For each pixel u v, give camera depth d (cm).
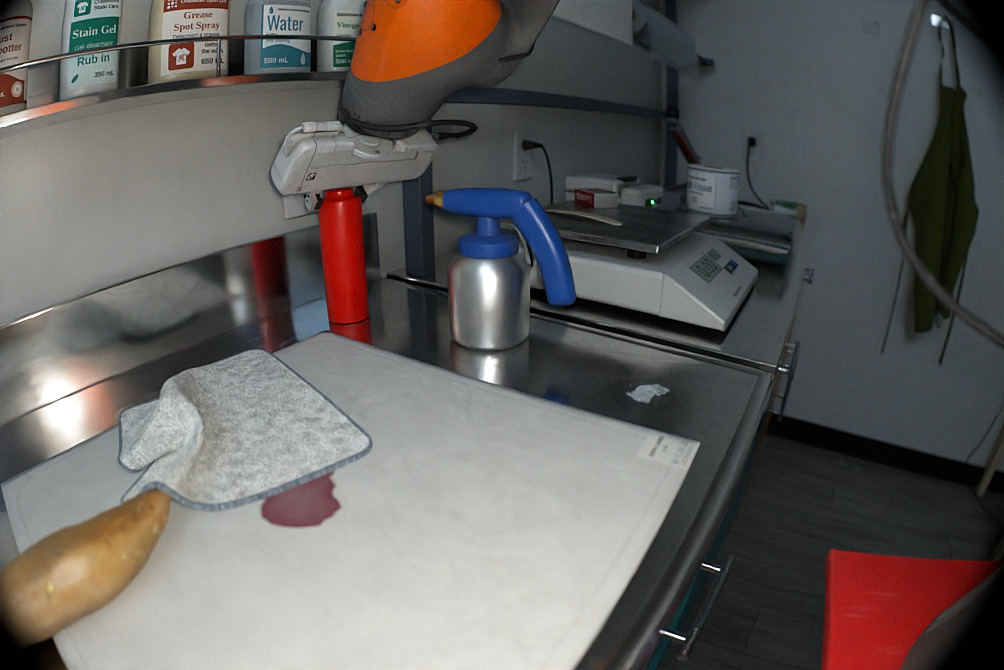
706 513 32.3
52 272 42.6
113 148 45.8
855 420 165.3
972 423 129.7
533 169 117.5
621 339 60.7
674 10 156.9
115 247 49.2
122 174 47.7
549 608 25.7
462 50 41.7
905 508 133.0
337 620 24.5
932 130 117.3
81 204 44.1
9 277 37.7
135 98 38.8
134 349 52.5
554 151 123.3
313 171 52.7
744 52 152.9
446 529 32.2
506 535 31.6
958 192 110.7
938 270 121.9
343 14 58.2
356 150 53.5
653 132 176.3
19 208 37.2
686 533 30.8
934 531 117.5
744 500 154.9
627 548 29.9
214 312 61.4
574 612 25.3
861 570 25.9
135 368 52.6
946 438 138.8
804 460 170.9
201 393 45.3
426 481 36.9
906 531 122.4
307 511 33.1
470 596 26.8
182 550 27.8
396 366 54.4
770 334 61.4
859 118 134.9
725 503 33.4
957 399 133.5
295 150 49.3
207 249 60.2
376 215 81.1
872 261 147.5
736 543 136.6
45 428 38.4
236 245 62.9
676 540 30.4
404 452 40.3
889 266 143.5
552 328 64.2
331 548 29.9
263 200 65.5
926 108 116.0
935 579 22.4
